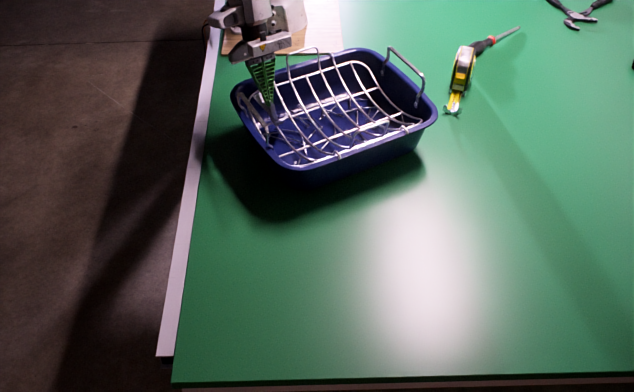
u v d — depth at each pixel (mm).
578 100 1474
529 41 1656
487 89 1505
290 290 1089
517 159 1328
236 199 1245
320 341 1018
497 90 1502
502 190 1263
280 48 1219
